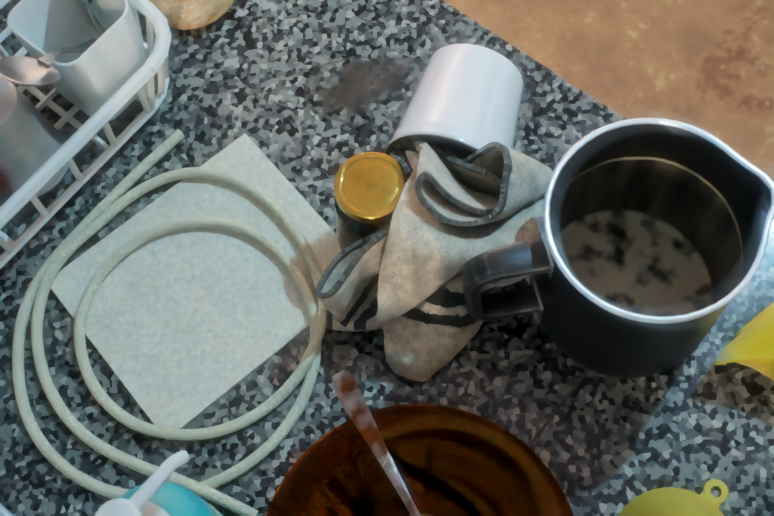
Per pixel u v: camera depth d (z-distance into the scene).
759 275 0.826
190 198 0.872
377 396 0.806
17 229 0.875
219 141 0.895
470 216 0.756
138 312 0.838
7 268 0.862
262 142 0.892
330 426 0.800
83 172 0.869
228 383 0.812
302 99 0.906
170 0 0.918
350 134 0.891
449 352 0.798
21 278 0.858
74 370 0.827
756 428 0.782
